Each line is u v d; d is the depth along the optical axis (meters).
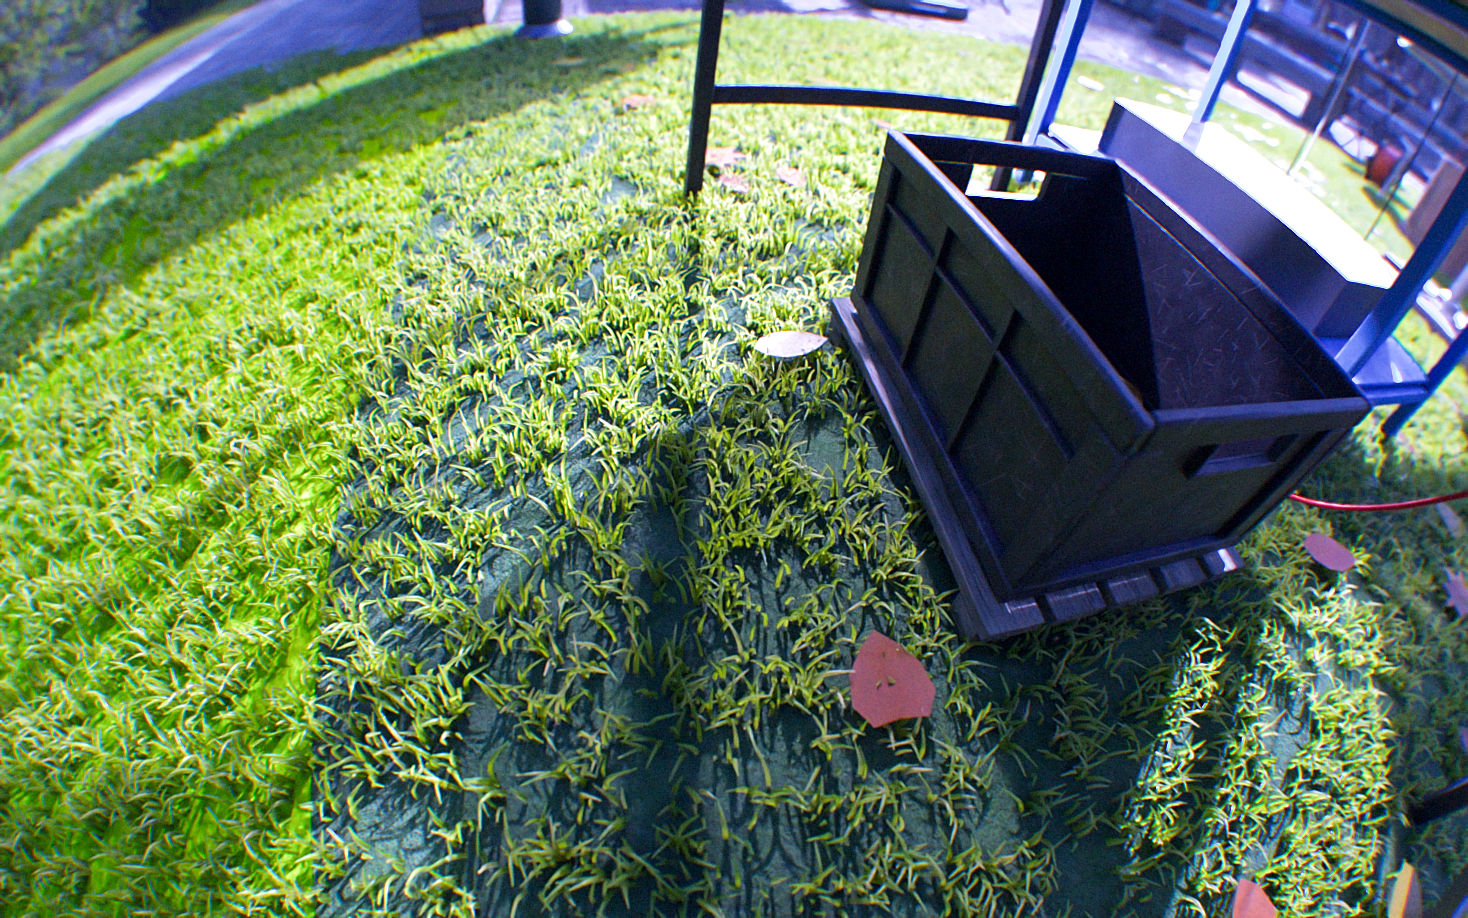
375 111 1.198
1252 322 0.458
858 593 0.529
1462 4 0.238
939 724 0.463
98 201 0.947
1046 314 0.366
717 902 0.365
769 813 0.414
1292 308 0.646
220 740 0.385
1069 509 0.374
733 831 0.405
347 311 0.684
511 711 0.437
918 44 1.848
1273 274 0.663
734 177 0.948
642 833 0.399
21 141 1.620
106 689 0.385
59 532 0.444
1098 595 0.491
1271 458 0.388
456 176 0.926
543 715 0.423
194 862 0.315
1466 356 1.016
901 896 0.382
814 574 0.538
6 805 0.266
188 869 0.301
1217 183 0.712
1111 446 0.329
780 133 1.095
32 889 0.258
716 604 0.490
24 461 0.503
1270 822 0.409
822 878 0.375
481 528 0.520
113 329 0.677
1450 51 0.422
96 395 0.569
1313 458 0.403
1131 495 0.388
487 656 0.466
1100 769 0.443
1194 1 3.703
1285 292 0.651
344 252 0.790
